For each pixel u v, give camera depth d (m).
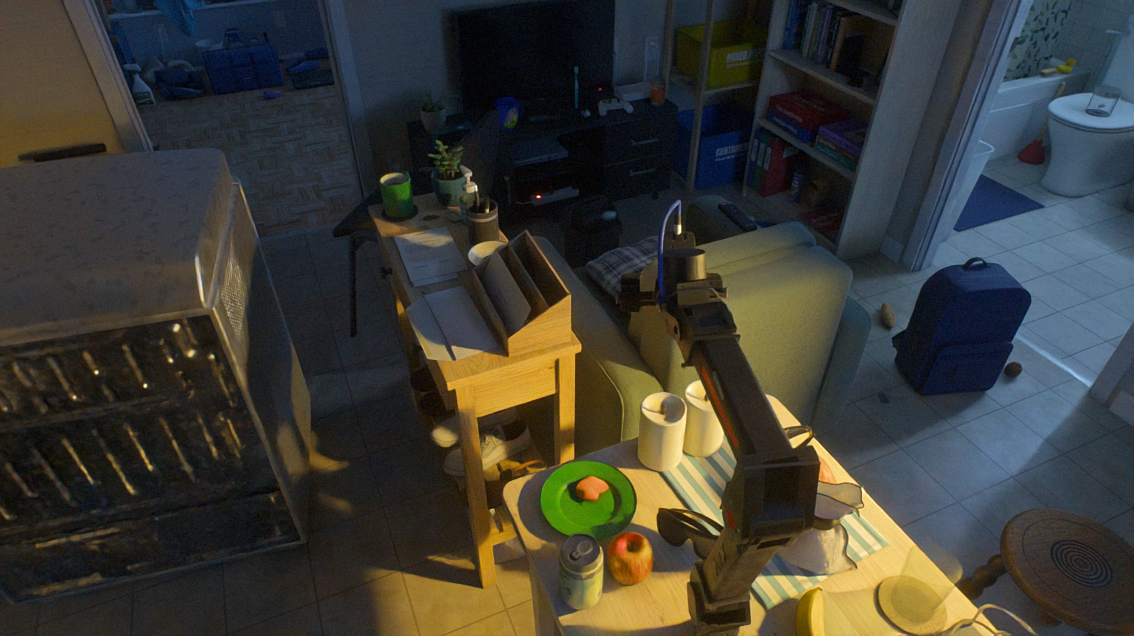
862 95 2.727
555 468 1.306
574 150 3.393
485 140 2.360
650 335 1.696
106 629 1.839
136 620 1.858
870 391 2.504
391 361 2.649
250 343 1.720
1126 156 3.511
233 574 1.961
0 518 1.668
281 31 5.247
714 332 0.881
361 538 2.048
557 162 3.268
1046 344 2.695
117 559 1.832
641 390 1.681
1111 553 1.532
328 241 3.312
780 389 1.885
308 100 4.686
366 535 2.056
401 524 2.084
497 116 2.448
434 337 1.510
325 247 3.271
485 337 1.503
